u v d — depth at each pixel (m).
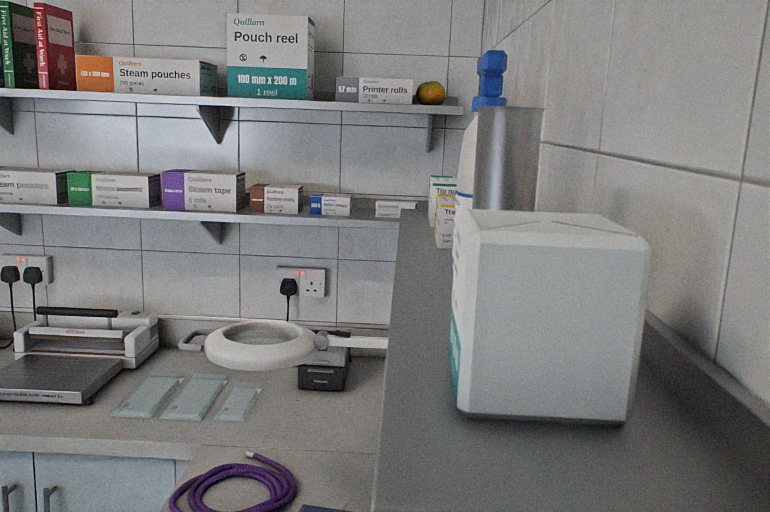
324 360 1.795
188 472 1.389
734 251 0.398
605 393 0.380
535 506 0.305
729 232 0.406
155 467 1.544
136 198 1.837
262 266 2.061
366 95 1.762
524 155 0.557
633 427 0.389
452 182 1.074
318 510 1.269
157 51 1.945
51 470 1.556
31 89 1.741
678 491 0.323
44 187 1.828
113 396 1.738
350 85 1.759
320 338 1.111
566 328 0.373
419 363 0.476
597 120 0.698
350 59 1.927
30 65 1.847
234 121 1.976
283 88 1.767
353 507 1.287
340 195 1.867
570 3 0.845
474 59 1.914
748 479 0.337
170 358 2.014
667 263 0.497
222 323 2.084
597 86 0.705
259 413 1.670
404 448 0.353
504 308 0.372
